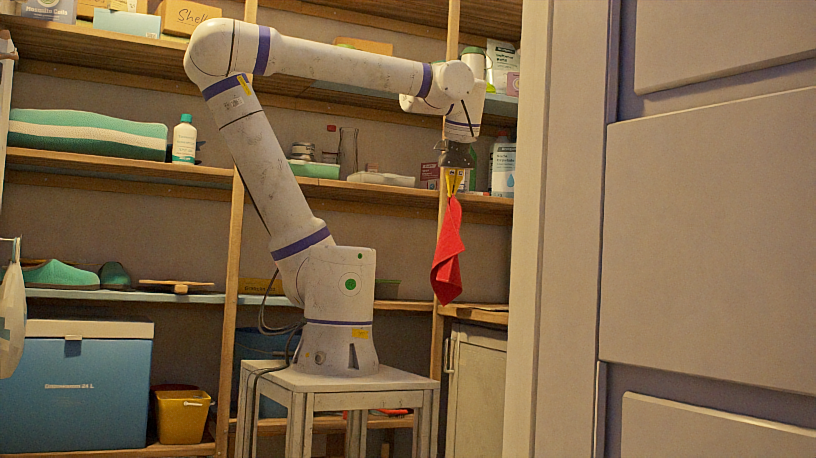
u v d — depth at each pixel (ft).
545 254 3.131
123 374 6.567
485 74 9.458
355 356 5.399
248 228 8.235
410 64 6.004
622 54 2.924
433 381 5.299
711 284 2.457
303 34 8.557
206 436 7.211
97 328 6.495
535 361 3.334
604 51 2.939
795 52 2.298
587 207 2.950
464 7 8.415
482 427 6.893
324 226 6.118
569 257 3.012
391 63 5.928
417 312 8.901
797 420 2.230
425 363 8.996
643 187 2.725
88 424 6.440
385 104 8.533
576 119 3.040
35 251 7.415
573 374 2.943
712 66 2.544
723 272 2.423
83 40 6.662
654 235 2.667
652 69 2.760
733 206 2.412
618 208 2.817
